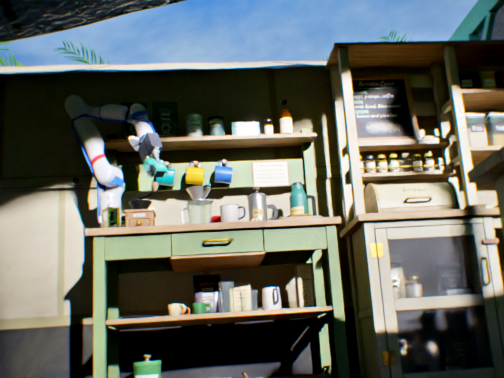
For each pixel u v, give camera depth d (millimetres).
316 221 2774
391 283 2816
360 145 3242
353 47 3235
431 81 3477
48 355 3015
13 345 3010
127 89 3376
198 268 3030
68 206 3193
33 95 3311
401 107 3374
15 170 3199
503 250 3371
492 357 2779
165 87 3398
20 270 3097
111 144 3124
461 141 3155
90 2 3409
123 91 3369
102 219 2779
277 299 2764
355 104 3356
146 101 3372
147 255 2689
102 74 3374
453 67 3254
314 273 3144
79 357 3018
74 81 3341
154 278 3158
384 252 2849
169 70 3430
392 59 3400
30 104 3294
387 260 2841
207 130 3357
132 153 3278
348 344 3161
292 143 3302
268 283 3202
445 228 2906
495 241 2897
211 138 3157
